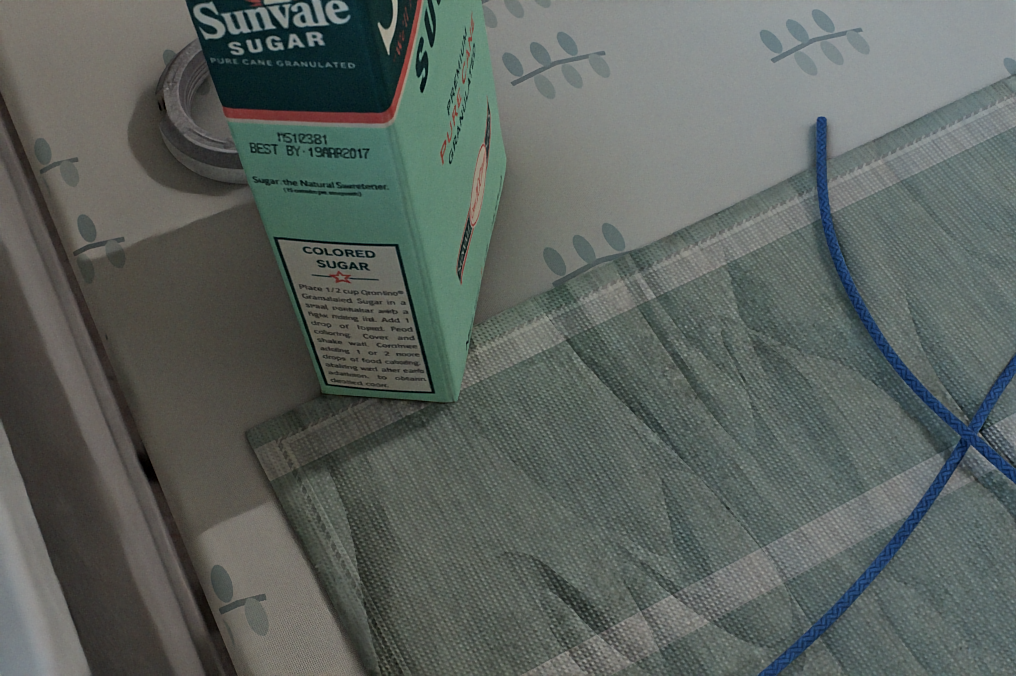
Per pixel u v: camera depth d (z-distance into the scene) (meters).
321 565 0.402
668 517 0.405
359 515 0.409
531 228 0.458
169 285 0.451
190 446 0.423
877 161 0.465
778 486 0.409
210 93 0.490
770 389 0.424
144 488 1.351
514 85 0.487
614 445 0.417
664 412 0.422
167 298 0.449
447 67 0.368
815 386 0.424
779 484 0.409
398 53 0.329
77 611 0.537
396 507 0.410
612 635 0.388
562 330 0.437
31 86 0.494
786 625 0.388
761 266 0.446
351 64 0.318
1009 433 0.415
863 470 0.410
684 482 0.410
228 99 0.332
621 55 0.492
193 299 0.448
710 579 0.396
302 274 0.381
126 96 0.491
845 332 0.433
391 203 0.353
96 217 0.465
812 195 0.459
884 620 0.388
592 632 0.389
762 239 0.451
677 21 0.499
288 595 0.399
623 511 0.407
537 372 0.430
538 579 0.397
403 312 0.388
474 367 0.431
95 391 1.405
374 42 0.314
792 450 0.414
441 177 0.372
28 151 0.486
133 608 0.793
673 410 0.422
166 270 0.454
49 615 0.210
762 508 0.406
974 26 0.494
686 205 0.460
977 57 0.487
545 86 0.487
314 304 0.391
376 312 0.389
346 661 0.389
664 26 0.498
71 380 1.108
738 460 0.413
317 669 0.388
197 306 0.447
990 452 0.406
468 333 0.422
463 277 0.406
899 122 0.474
